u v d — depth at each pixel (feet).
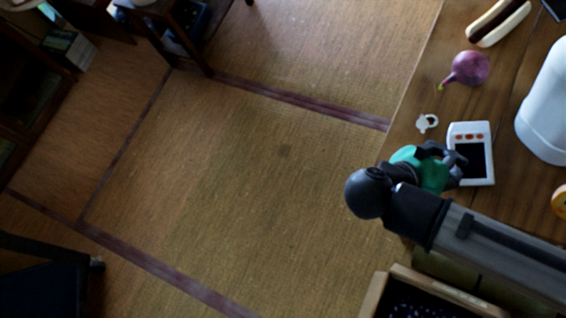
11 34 6.180
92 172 6.562
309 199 5.439
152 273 5.625
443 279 4.667
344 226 5.185
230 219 5.627
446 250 1.802
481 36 2.979
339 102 5.872
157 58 7.140
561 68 2.087
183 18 6.327
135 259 5.773
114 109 6.950
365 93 5.818
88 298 5.740
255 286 5.190
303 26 6.567
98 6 6.520
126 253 5.846
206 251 5.541
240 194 5.731
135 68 7.186
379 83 5.820
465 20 3.223
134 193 6.201
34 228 6.442
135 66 7.204
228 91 6.469
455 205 1.824
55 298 5.147
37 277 5.332
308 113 5.939
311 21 6.563
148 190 6.156
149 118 6.679
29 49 6.459
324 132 5.756
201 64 6.318
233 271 5.338
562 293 1.606
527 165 2.701
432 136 2.939
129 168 6.402
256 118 6.141
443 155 2.449
